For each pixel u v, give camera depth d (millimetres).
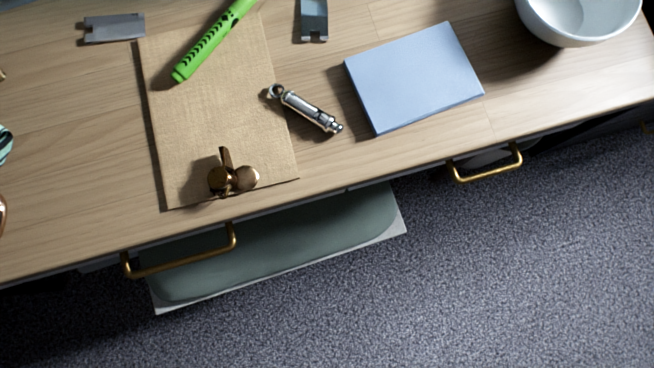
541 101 420
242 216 403
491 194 1164
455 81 409
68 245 385
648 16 654
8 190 394
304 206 673
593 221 1155
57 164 399
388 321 1096
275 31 429
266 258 662
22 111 409
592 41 379
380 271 1120
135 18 426
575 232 1148
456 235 1141
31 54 420
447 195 1162
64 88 414
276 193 398
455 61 413
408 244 1134
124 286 1101
